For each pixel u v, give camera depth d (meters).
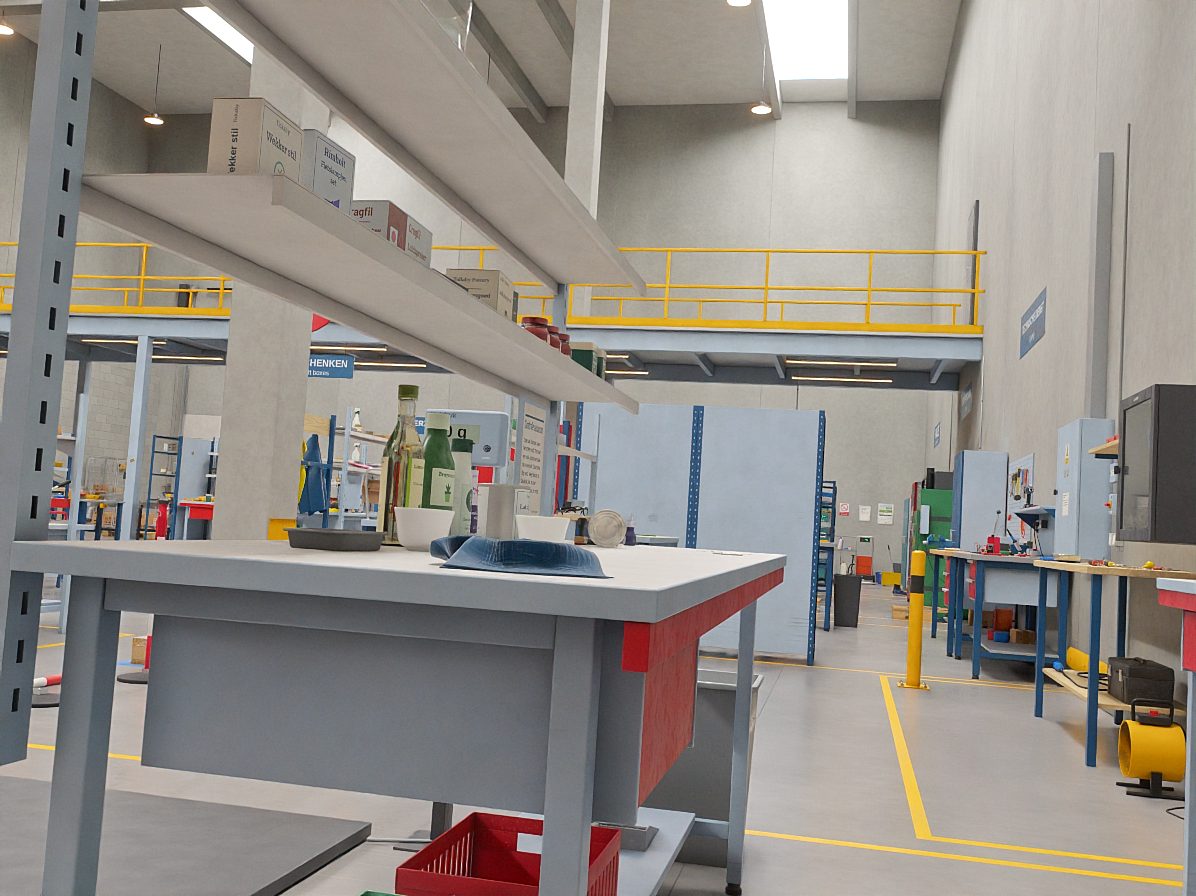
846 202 26.171
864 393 25.736
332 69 1.790
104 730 1.233
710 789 3.264
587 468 8.912
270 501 8.462
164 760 1.261
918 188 25.846
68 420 26.212
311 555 1.260
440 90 1.850
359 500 11.255
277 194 1.194
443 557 1.279
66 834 1.202
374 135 2.023
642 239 27.143
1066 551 7.378
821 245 26.215
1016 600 8.293
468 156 2.182
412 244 1.702
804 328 15.320
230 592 1.190
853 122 26.285
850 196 26.162
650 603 1.018
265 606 1.180
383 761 1.207
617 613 1.024
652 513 8.772
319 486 10.437
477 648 1.194
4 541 1.172
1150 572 5.144
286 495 8.696
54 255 1.209
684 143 27.111
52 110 1.202
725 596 1.650
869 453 25.605
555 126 27.847
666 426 8.804
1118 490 5.023
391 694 1.211
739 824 3.020
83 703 1.210
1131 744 4.585
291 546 1.443
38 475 1.201
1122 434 4.997
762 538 8.577
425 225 28.375
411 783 1.198
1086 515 7.108
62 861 1.201
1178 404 4.473
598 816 1.153
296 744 1.229
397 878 1.877
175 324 17.431
